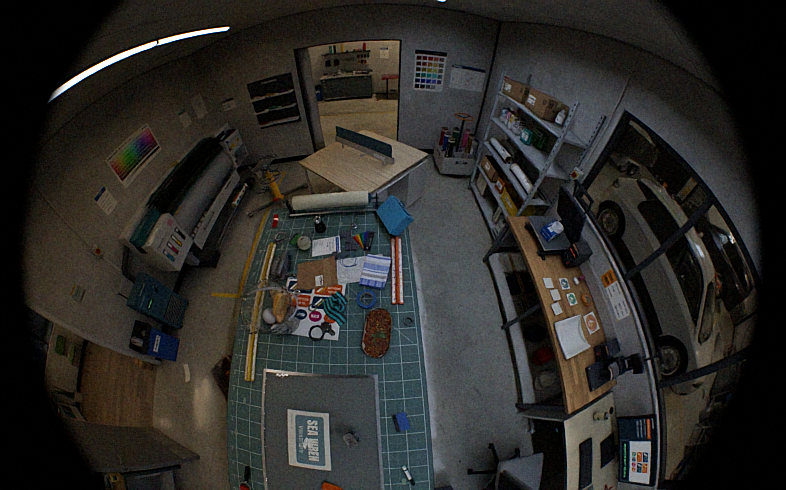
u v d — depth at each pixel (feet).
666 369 3.565
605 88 2.668
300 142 11.308
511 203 7.101
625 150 13.006
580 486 1.627
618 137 2.971
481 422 4.833
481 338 6.414
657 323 4.781
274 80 7.756
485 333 6.506
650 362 2.064
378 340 3.606
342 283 4.315
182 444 3.272
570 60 3.342
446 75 8.435
